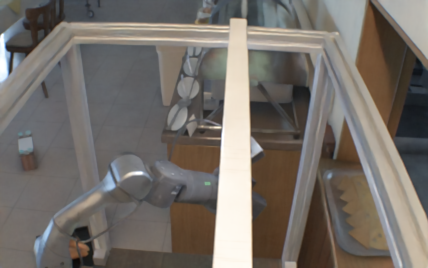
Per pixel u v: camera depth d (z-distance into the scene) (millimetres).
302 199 1195
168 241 2439
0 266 2230
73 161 3026
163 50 3755
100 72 4188
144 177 751
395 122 1443
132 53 4564
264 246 2025
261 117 1835
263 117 1835
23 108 3619
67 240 767
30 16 3365
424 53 803
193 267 1353
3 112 670
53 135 3288
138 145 3199
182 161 1779
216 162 1768
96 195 757
